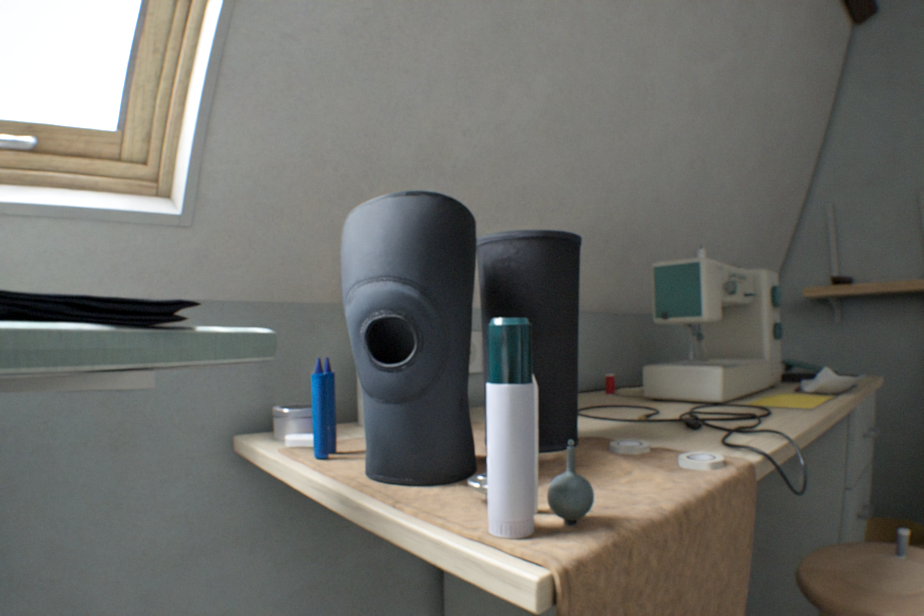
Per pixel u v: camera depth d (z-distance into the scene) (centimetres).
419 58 78.7
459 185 93.6
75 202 58.9
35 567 55.5
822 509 108.0
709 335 123.8
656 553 35.2
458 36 80.9
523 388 34.1
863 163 181.6
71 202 58.4
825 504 107.5
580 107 103.3
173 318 32.4
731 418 76.6
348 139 77.7
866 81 176.8
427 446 47.1
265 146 70.6
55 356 25.5
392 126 81.1
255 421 78.3
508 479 33.8
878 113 174.5
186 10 66.1
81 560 59.8
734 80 134.4
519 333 34.3
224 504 74.1
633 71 108.3
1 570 52.3
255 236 75.1
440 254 48.0
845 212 189.0
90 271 62.2
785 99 158.7
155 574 66.3
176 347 33.7
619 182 120.2
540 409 60.2
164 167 72.5
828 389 96.4
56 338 25.5
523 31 87.6
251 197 72.4
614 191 120.3
